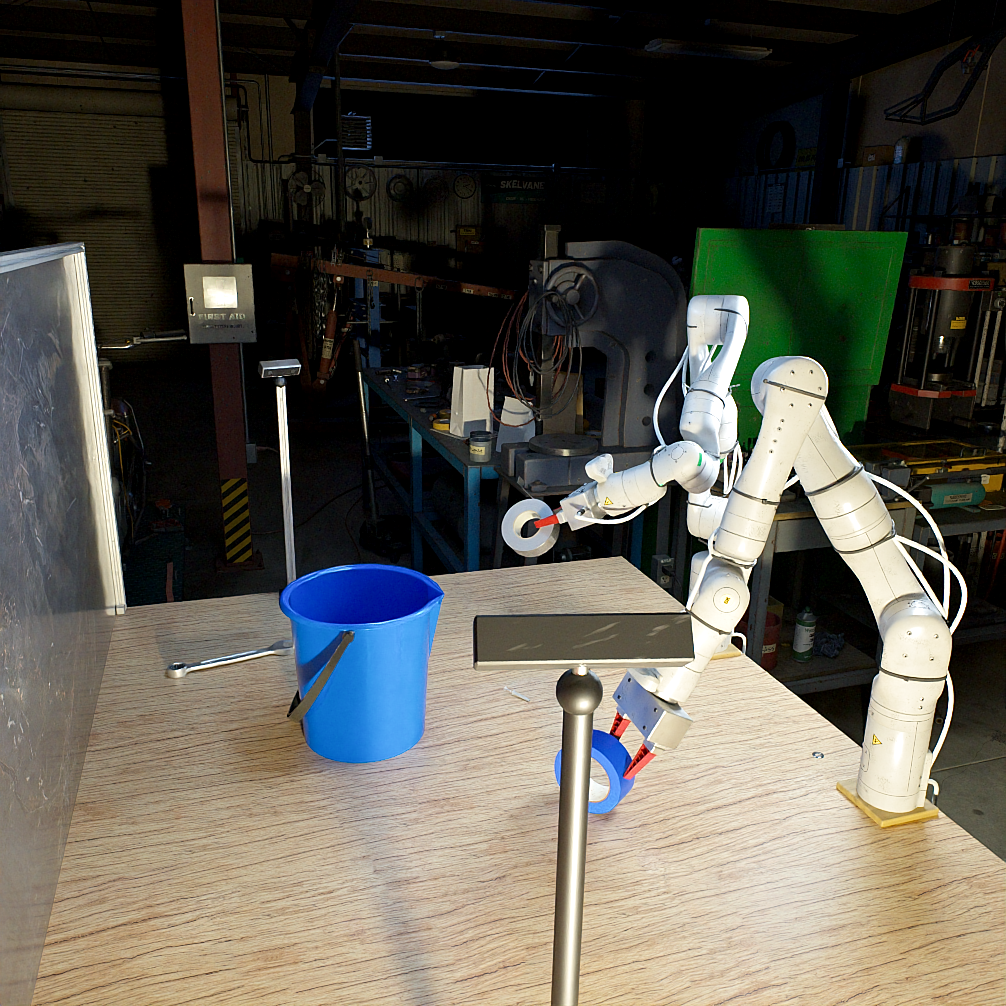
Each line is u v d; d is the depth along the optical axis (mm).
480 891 1218
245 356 11275
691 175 12689
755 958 1114
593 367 11515
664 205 12532
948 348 3773
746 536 1277
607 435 3069
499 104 11555
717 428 1567
